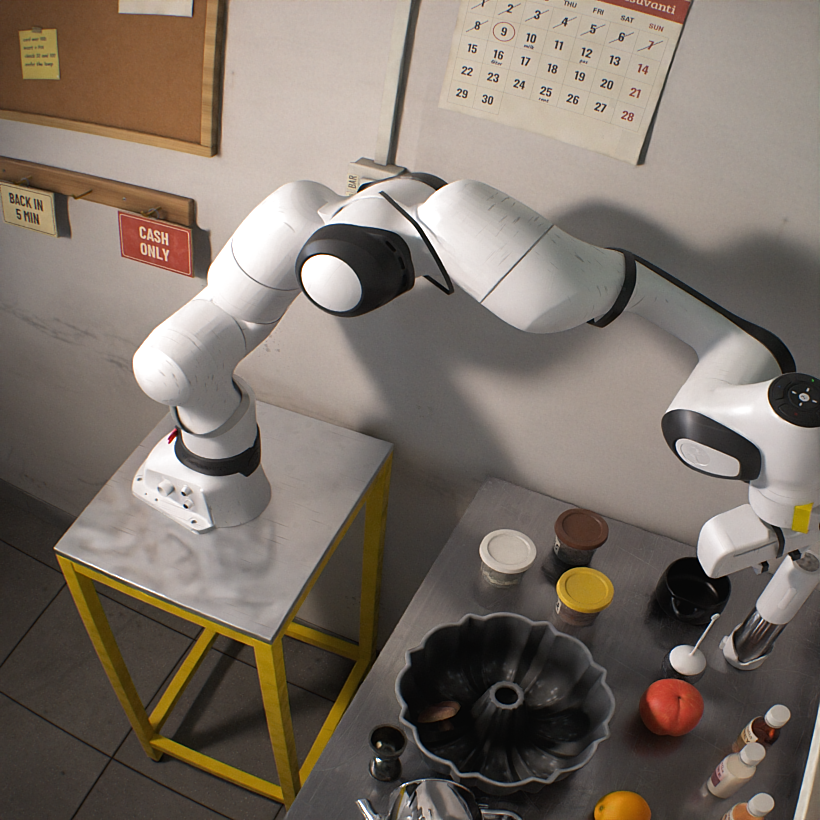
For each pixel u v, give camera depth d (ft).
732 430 2.837
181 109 3.767
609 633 4.189
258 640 3.898
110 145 4.088
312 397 4.947
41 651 6.292
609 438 4.480
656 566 4.537
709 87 3.082
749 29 2.860
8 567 6.764
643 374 4.143
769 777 3.749
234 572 4.072
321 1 3.236
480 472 4.940
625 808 3.319
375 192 2.904
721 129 3.192
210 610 3.894
